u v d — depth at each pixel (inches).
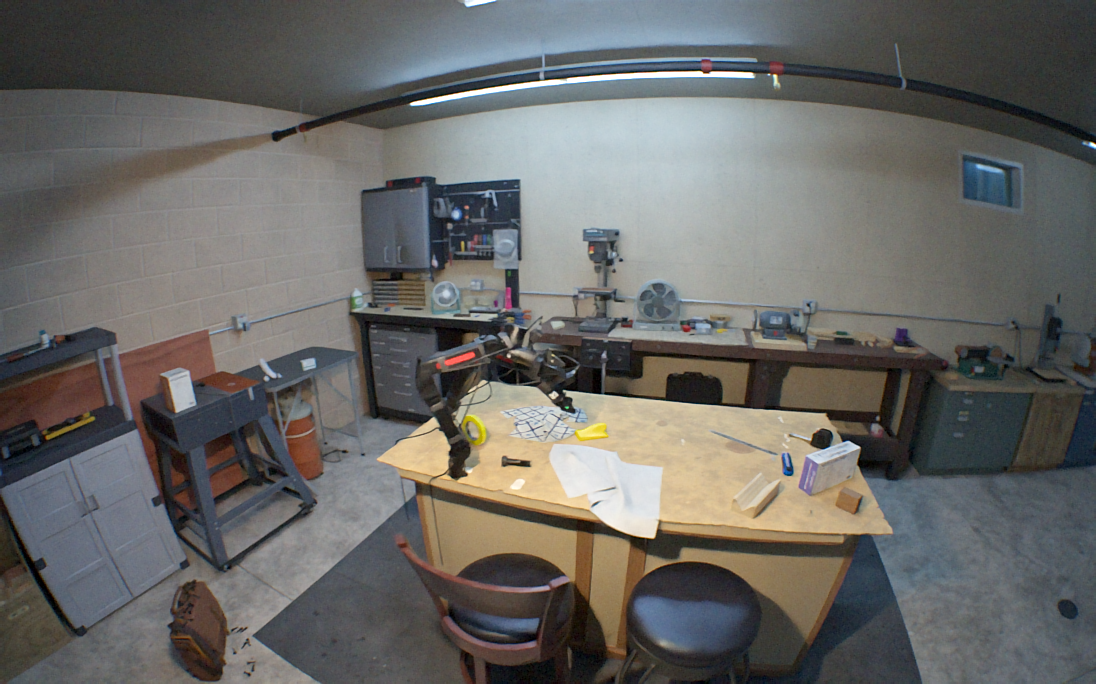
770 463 58.41
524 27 77.02
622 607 58.94
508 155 146.79
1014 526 65.09
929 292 107.10
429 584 43.06
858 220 112.28
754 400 113.77
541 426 73.13
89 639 41.38
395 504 108.91
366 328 153.97
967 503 81.70
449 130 152.12
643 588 45.63
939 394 96.97
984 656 37.22
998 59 45.20
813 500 48.08
